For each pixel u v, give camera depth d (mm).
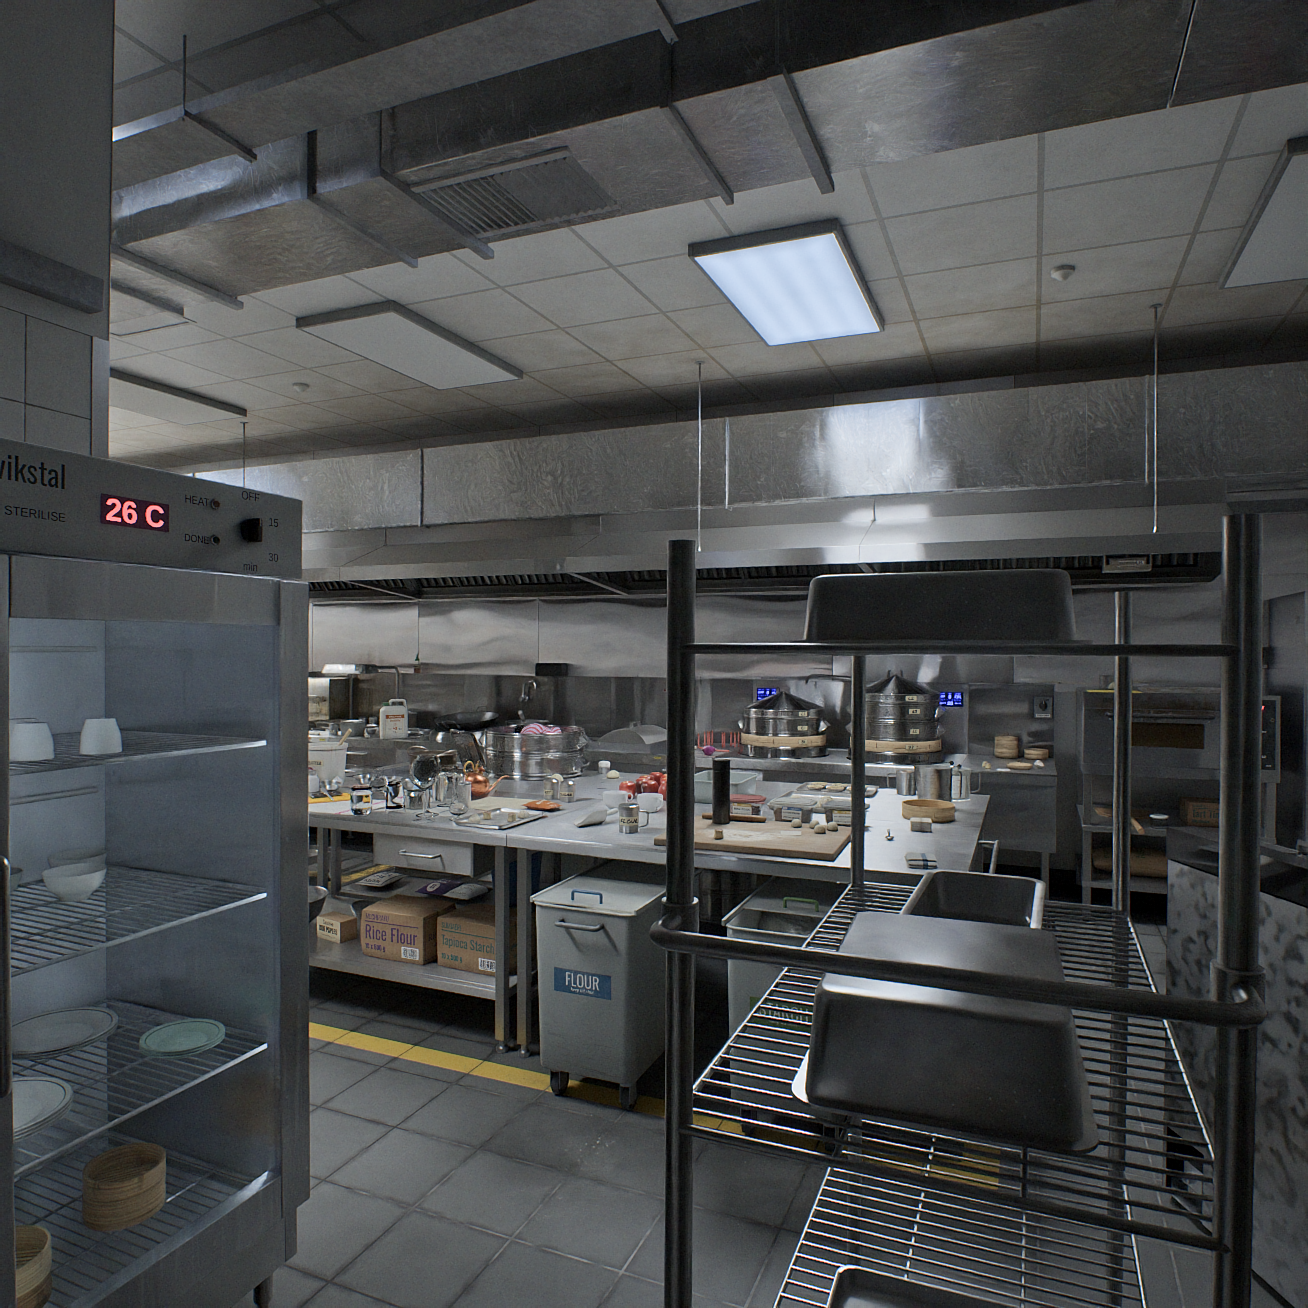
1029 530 4802
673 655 775
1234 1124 612
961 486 5181
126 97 2787
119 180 2875
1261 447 4599
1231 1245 612
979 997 805
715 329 4852
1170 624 5286
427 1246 2148
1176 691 4685
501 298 4429
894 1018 794
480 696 7042
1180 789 5267
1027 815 4779
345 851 6370
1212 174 3216
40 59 1988
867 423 5390
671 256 3948
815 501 5587
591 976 2770
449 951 3439
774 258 3841
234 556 1748
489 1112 2784
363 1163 2498
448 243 3079
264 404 6362
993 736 5567
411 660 7446
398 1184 2400
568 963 2802
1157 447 4787
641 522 6082
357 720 7315
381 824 3371
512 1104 2834
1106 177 3250
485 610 7160
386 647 7547
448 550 6438
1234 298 4354
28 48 1963
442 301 4468
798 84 2197
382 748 6365
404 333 4774
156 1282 1564
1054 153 3096
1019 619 757
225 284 3423
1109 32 1994
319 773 4215
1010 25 1977
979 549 4767
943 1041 778
